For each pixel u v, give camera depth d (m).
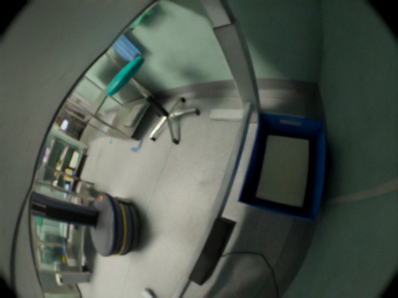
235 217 0.604
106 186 1.318
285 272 0.359
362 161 0.151
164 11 0.422
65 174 1.168
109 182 1.309
